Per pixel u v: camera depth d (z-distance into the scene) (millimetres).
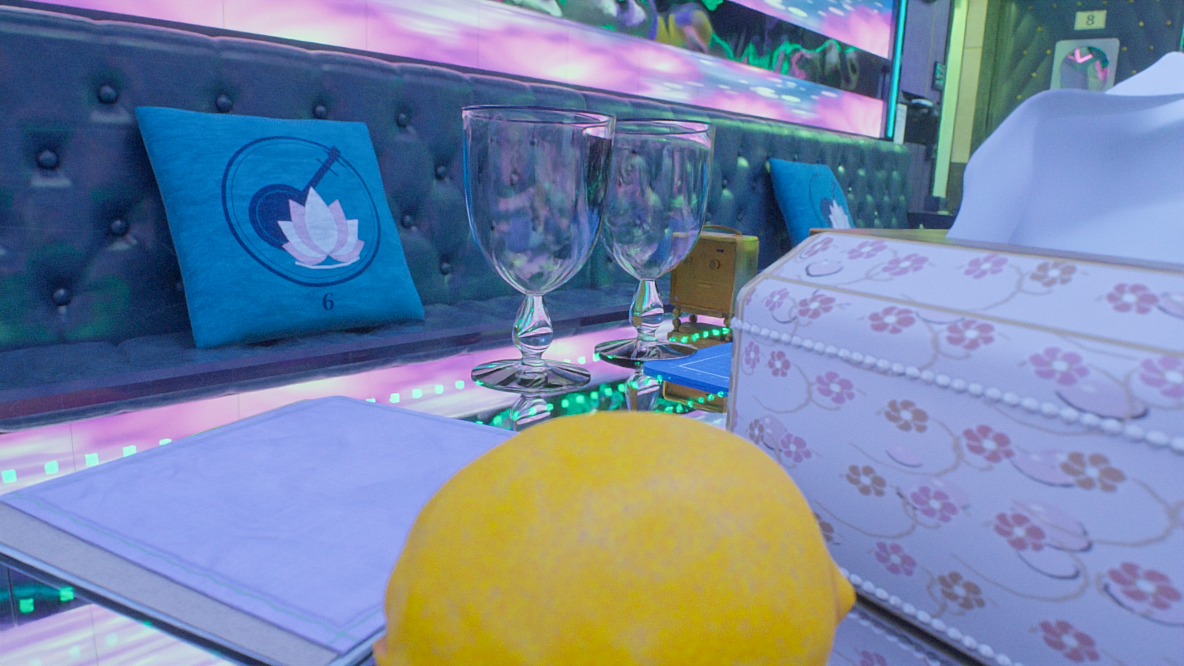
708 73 2682
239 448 308
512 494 135
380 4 1736
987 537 191
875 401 216
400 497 271
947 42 4221
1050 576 178
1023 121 228
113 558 220
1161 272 171
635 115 2215
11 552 221
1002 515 187
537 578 124
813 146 2995
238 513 251
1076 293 181
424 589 131
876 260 229
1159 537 158
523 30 2052
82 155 1218
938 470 201
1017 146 231
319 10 1635
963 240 237
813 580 137
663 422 153
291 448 312
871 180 3424
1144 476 159
